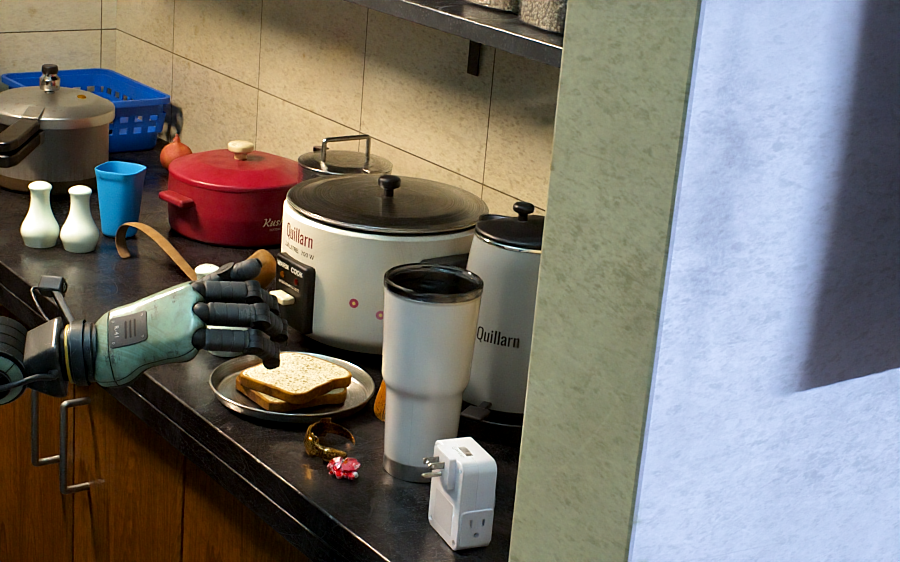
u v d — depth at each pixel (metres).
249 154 2.391
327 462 1.651
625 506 1.125
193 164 2.328
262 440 1.689
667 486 1.131
